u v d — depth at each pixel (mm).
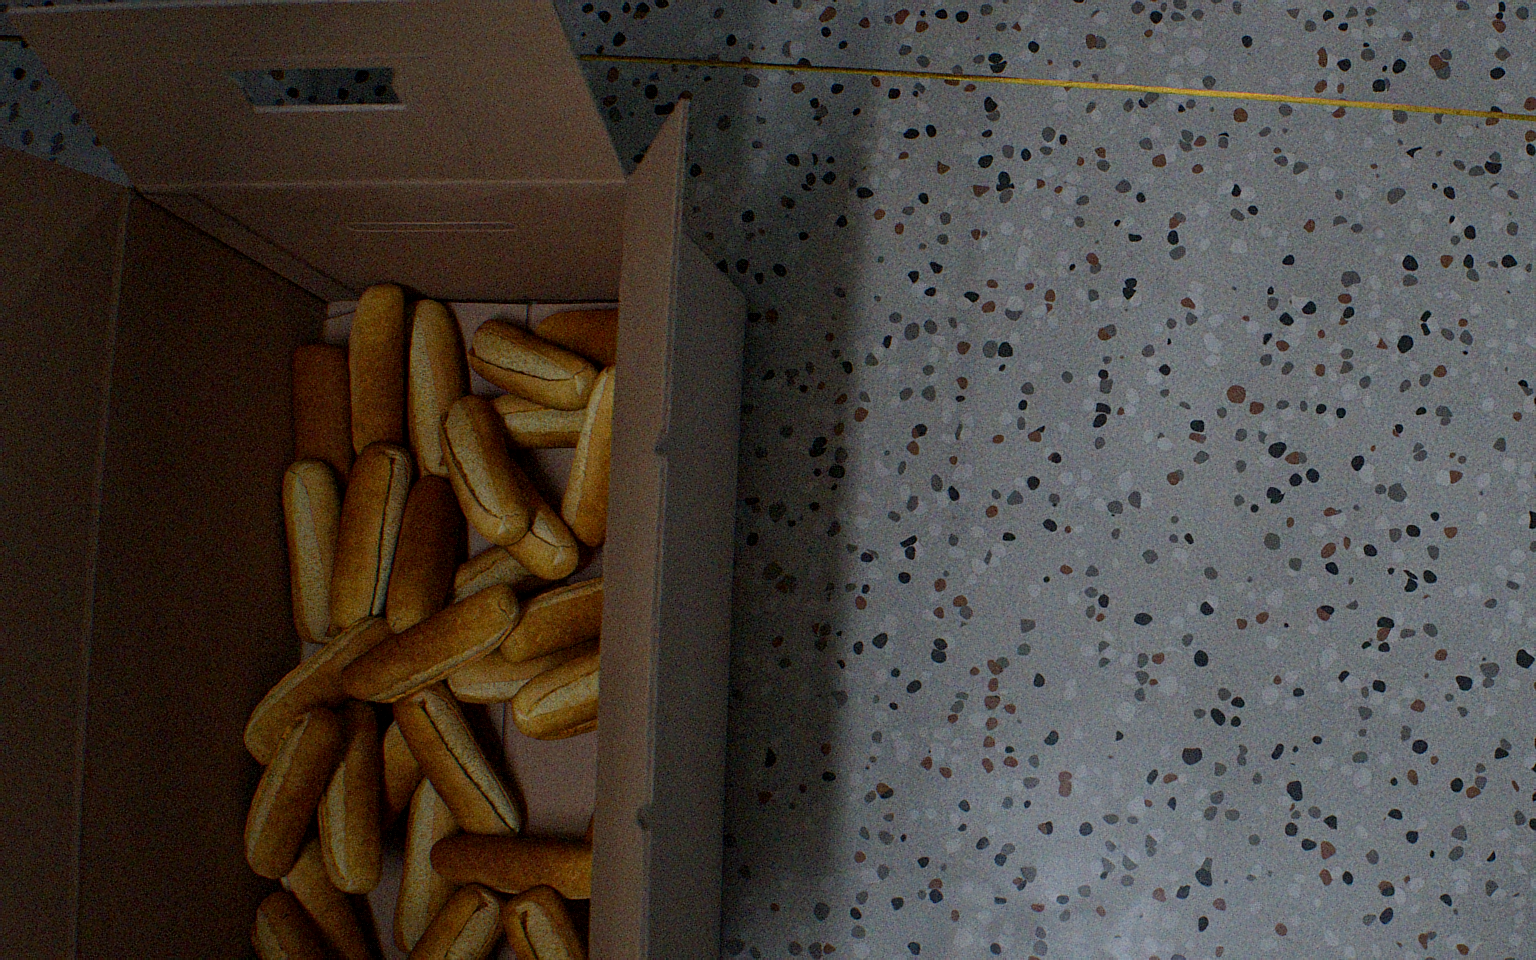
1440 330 1552
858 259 1558
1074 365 1548
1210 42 1580
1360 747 1514
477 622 1387
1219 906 1499
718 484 1473
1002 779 1510
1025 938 1496
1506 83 1577
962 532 1532
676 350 1351
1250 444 1541
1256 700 1518
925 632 1523
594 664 1401
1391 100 1574
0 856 1132
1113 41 1580
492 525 1412
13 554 1151
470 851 1424
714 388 1455
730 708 1515
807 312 1552
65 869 1177
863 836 1504
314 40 1114
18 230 1157
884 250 1559
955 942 1495
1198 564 1530
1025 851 1503
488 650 1409
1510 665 1521
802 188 1564
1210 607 1526
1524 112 1574
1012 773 1510
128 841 1249
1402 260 1559
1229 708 1517
